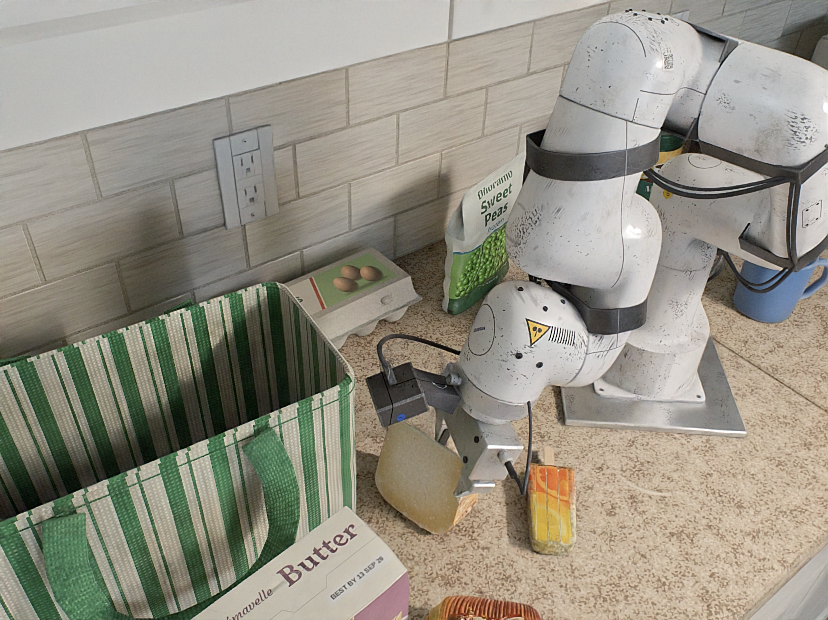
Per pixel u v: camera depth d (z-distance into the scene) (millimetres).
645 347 849
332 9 460
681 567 731
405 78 940
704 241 772
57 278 797
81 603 506
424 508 743
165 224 841
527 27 1022
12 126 384
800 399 913
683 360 853
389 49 502
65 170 740
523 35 1025
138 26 395
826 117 528
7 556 480
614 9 1111
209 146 823
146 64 408
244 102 820
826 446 856
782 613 999
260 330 689
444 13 514
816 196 592
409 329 990
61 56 380
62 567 488
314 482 611
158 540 546
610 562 733
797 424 881
